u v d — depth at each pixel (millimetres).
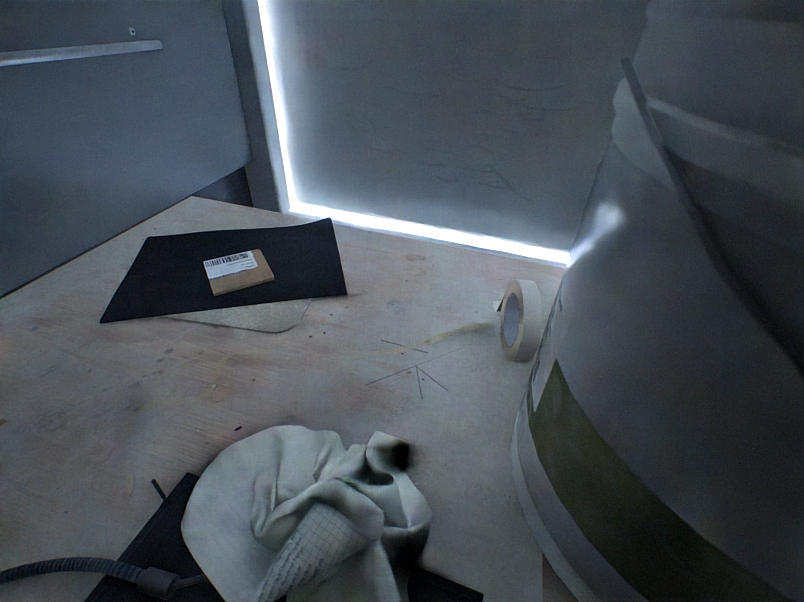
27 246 481
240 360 408
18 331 423
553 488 243
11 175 450
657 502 167
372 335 449
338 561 227
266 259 556
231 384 383
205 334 435
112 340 420
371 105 792
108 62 527
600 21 610
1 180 442
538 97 698
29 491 293
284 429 327
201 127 709
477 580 264
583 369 195
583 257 198
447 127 776
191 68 660
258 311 466
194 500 281
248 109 805
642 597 202
